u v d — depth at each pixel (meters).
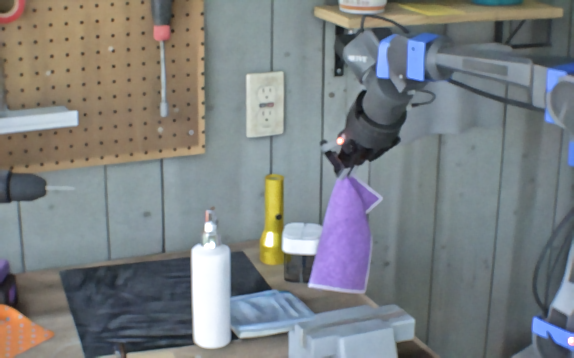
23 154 1.630
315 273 1.539
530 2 1.903
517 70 1.153
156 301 1.608
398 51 1.293
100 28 1.623
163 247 1.811
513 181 2.085
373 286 2.016
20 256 1.702
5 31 1.561
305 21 1.793
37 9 1.572
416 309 2.076
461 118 1.810
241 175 1.829
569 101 1.076
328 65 1.836
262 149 1.831
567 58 1.147
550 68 1.093
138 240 1.783
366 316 1.287
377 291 2.023
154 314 1.563
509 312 2.185
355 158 1.460
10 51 1.574
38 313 1.557
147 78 1.681
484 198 2.066
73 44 1.613
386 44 1.331
